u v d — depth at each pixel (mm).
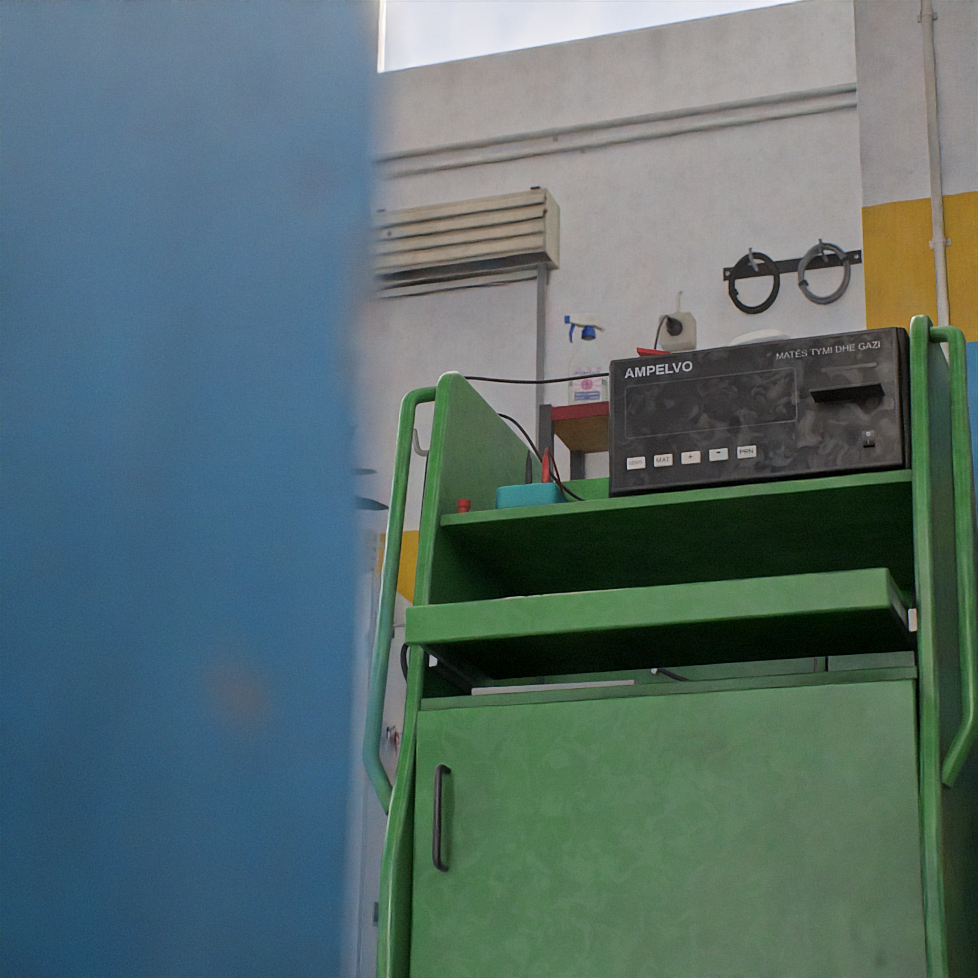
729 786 2523
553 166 5541
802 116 5347
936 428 2720
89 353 250
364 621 321
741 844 2496
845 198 5233
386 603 2785
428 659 2752
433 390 2954
